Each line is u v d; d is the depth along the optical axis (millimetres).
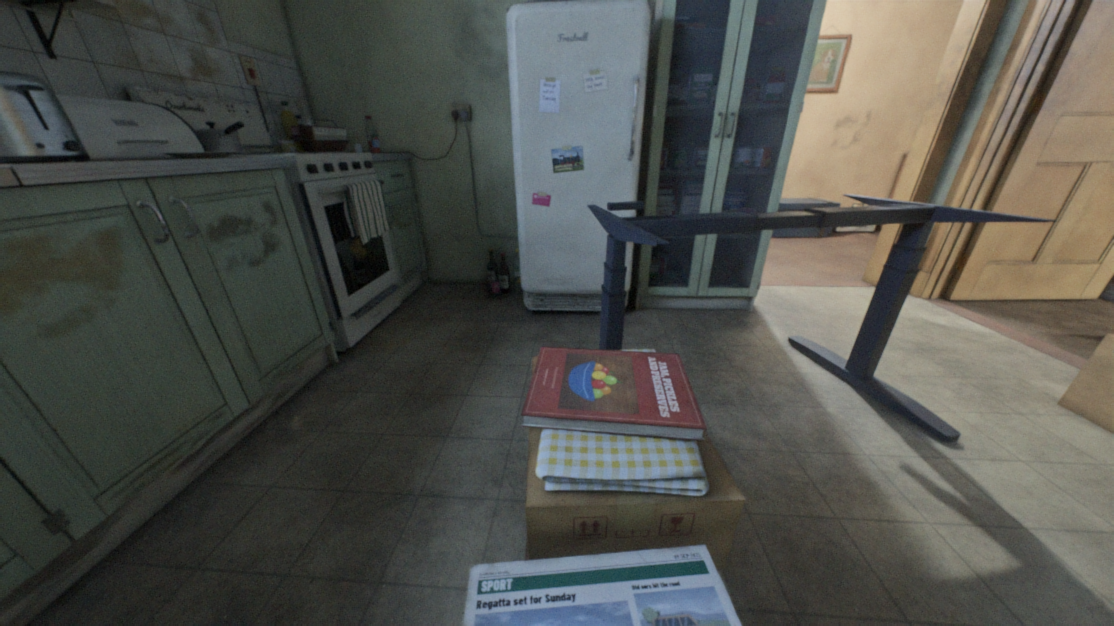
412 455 1171
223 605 789
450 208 2454
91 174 805
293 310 1403
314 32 2084
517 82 1562
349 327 1713
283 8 2046
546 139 1648
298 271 1425
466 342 1852
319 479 1090
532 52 1513
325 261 1555
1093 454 1125
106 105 1097
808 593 792
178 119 1258
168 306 975
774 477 1069
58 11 1093
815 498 1004
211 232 1086
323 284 1586
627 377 576
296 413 1369
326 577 838
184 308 1013
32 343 731
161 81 1452
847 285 2489
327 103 2237
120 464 876
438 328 2003
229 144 1475
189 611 779
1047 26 1686
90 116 1033
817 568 838
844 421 1279
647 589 402
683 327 1964
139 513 958
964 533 906
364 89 2189
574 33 1475
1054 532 904
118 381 870
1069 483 1032
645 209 1919
